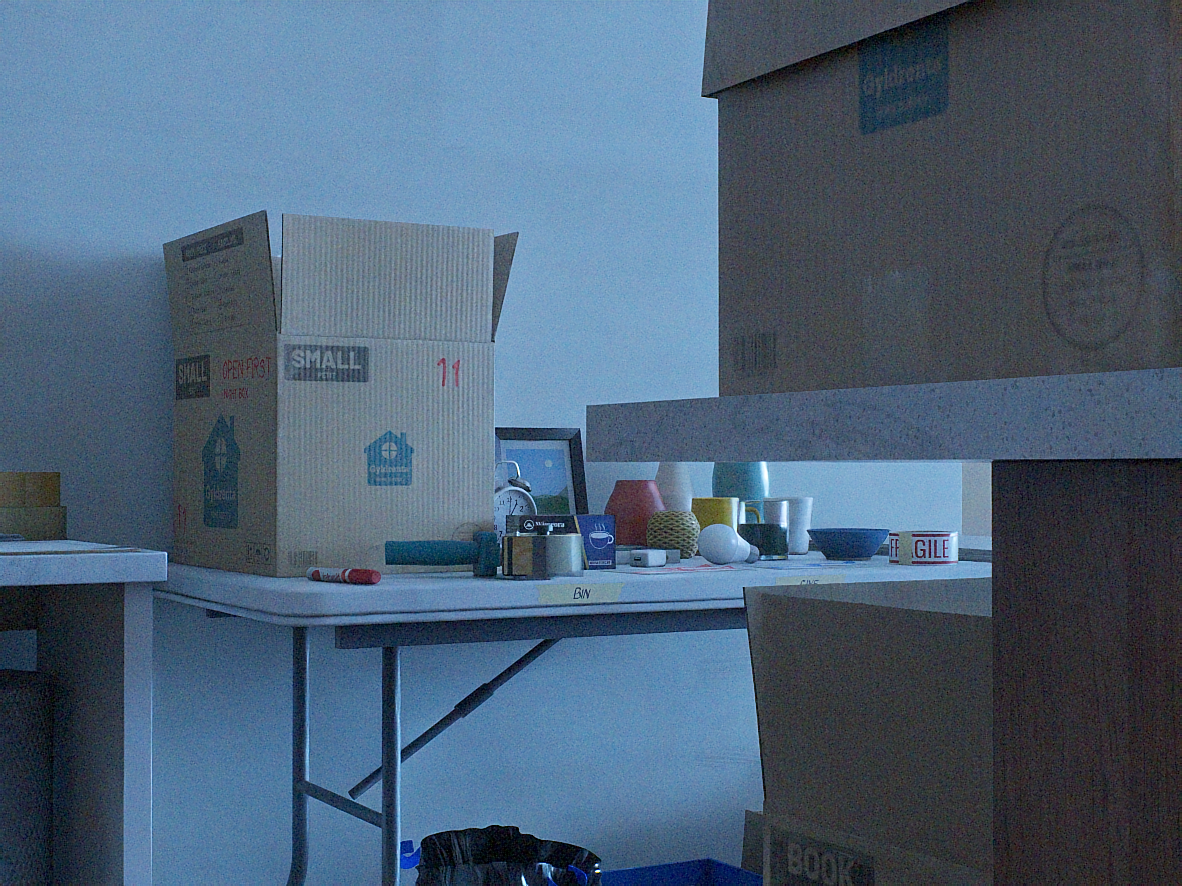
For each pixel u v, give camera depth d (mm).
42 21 2663
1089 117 694
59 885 2477
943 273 773
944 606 1441
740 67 898
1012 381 671
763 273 901
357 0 2902
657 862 3148
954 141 767
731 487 3076
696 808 3188
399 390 2426
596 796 3092
